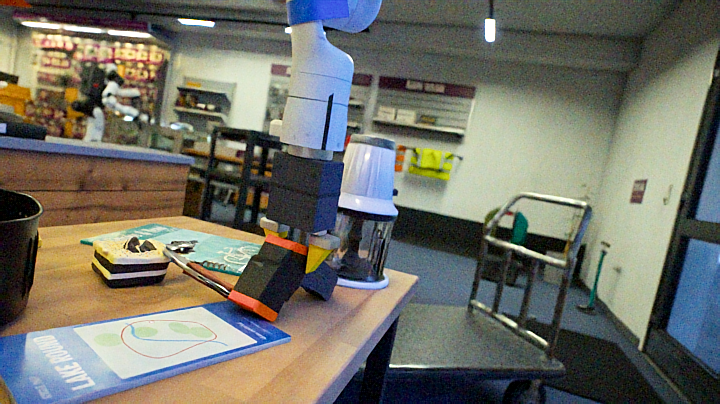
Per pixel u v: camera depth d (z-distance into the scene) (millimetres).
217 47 6857
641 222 3591
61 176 1256
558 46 4979
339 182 512
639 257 3469
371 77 6033
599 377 2432
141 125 4569
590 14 4327
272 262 482
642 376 2565
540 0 4222
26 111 7935
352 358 437
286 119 480
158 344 374
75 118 7629
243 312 481
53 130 7789
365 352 491
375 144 686
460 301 3498
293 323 491
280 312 518
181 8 6640
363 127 6115
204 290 544
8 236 345
